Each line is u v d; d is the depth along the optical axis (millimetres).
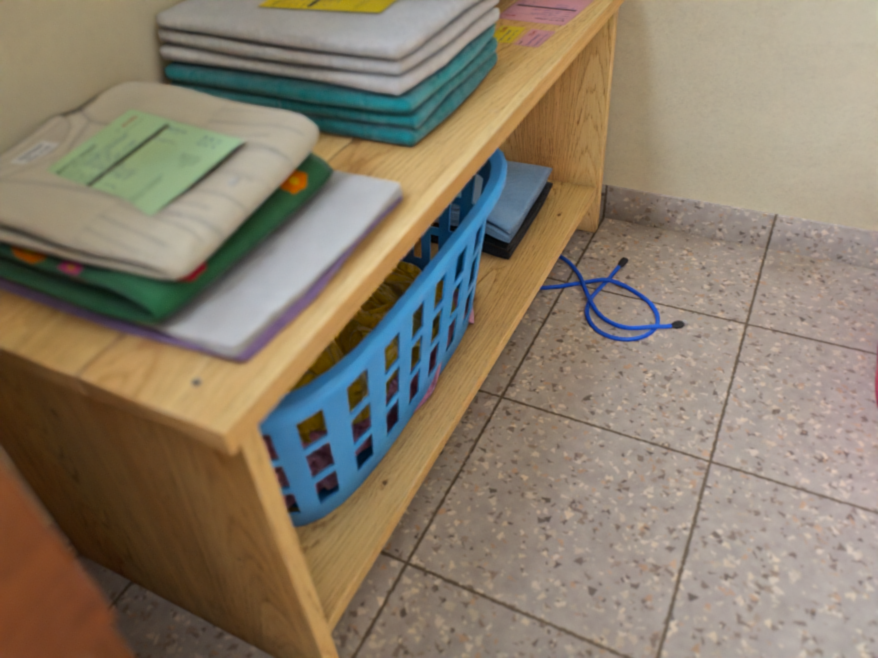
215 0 812
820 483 916
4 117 703
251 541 609
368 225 601
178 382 498
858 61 1056
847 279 1214
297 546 612
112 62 796
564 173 1325
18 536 285
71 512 816
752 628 784
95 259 526
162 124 631
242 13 767
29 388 629
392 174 696
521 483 952
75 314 561
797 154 1177
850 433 971
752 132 1188
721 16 1103
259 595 689
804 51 1080
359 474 824
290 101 766
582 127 1251
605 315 1193
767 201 1248
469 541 892
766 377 1060
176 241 513
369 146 744
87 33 760
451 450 1003
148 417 496
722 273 1252
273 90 760
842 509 885
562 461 974
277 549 593
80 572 320
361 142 753
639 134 1280
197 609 823
